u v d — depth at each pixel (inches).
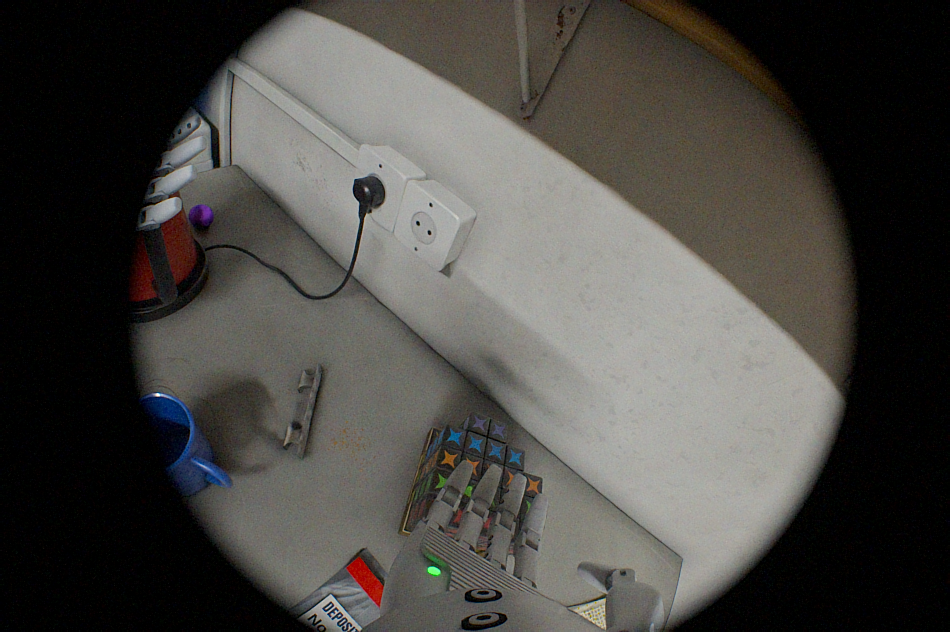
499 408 20.52
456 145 14.12
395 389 18.35
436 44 12.38
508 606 2.21
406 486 15.18
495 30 11.05
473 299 17.75
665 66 9.08
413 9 12.07
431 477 12.45
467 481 8.16
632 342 14.02
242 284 18.25
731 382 12.41
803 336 10.23
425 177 15.52
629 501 18.58
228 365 15.00
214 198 21.44
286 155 20.81
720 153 9.42
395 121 15.15
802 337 10.27
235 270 18.61
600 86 10.32
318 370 16.30
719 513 15.49
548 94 11.28
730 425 13.20
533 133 12.22
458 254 16.56
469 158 14.09
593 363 15.56
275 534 11.51
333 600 10.59
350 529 12.93
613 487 18.74
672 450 15.38
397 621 2.31
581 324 14.95
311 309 19.35
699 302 11.82
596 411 16.80
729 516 15.23
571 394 17.16
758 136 8.61
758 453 12.98
